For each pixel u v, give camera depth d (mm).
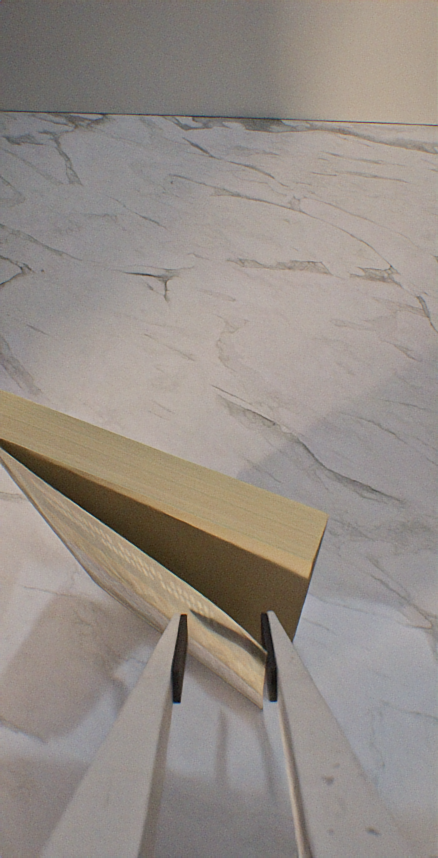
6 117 540
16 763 281
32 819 269
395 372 382
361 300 413
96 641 308
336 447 357
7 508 347
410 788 269
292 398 376
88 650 306
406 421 364
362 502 339
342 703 288
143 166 495
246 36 463
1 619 315
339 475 348
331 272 427
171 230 456
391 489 342
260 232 450
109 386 386
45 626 313
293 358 391
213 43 471
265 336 401
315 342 396
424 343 392
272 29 456
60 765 280
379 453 354
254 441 362
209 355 395
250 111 516
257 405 374
